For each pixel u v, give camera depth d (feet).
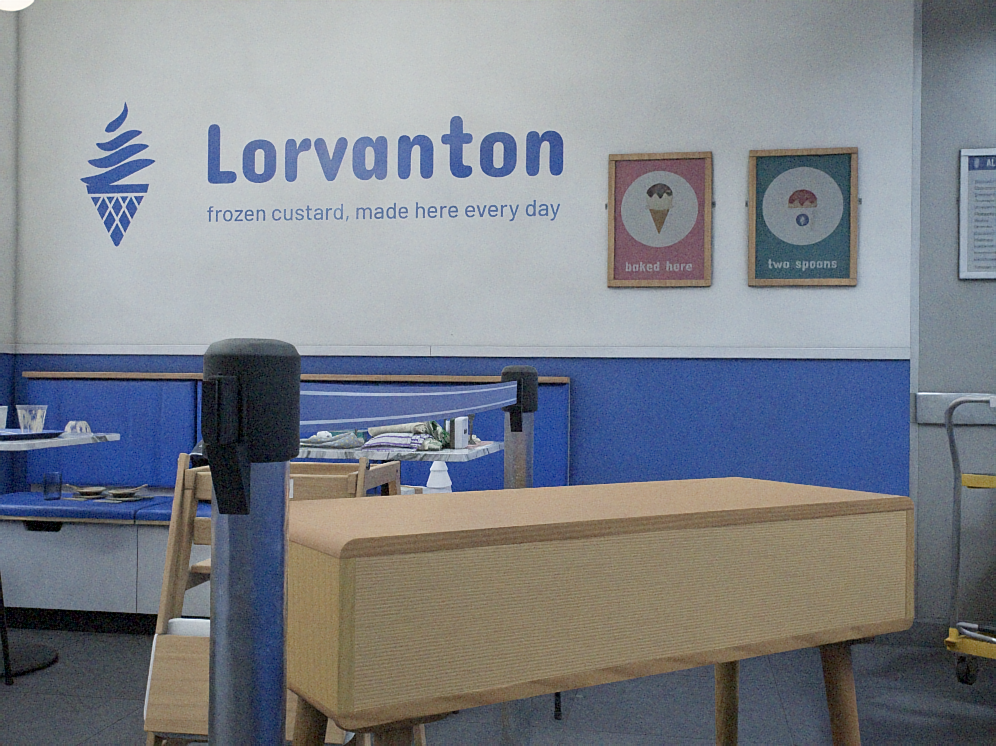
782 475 12.803
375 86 13.757
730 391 12.921
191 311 14.193
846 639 5.316
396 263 13.689
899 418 12.568
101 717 9.581
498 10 13.473
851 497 5.486
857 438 12.652
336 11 13.860
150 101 14.321
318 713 4.839
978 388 12.415
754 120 12.895
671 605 4.708
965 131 12.463
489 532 4.202
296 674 4.202
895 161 12.599
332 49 13.866
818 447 12.731
